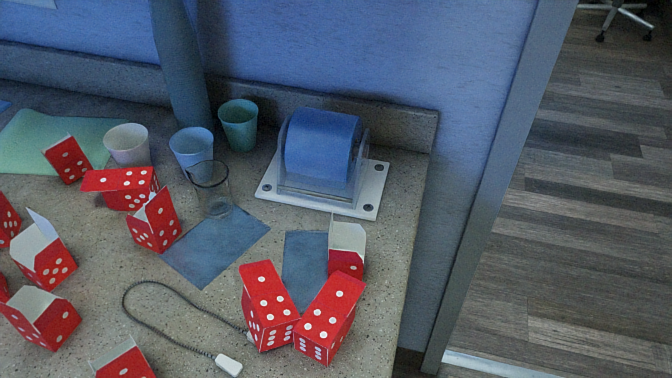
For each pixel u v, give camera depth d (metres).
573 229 2.002
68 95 1.043
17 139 0.926
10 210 0.772
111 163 0.903
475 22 0.760
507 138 0.879
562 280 1.831
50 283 0.709
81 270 0.742
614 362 1.615
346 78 0.888
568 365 1.604
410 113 0.881
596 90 2.686
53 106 1.016
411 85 0.866
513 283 1.818
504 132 0.872
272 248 0.777
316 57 0.873
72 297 0.710
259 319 0.623
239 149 0.923
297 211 0.832
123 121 0.985
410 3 0.764
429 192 1.036
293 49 0.873
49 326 0.628
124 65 0.967
